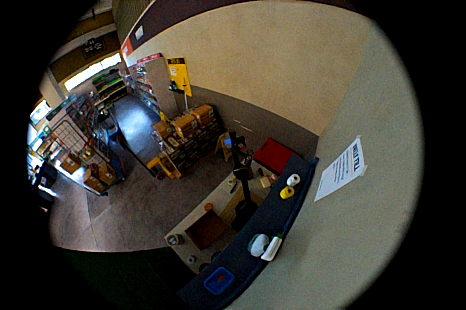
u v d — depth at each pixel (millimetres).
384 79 150
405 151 71
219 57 1255
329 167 466
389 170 108
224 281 337
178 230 812
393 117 118
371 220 104
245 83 1301
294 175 625
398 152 91
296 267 212
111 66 4226
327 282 93
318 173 578
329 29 392
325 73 656
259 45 867
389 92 131
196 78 1822
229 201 992
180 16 998
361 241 97
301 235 333
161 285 499
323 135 890
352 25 247
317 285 105
